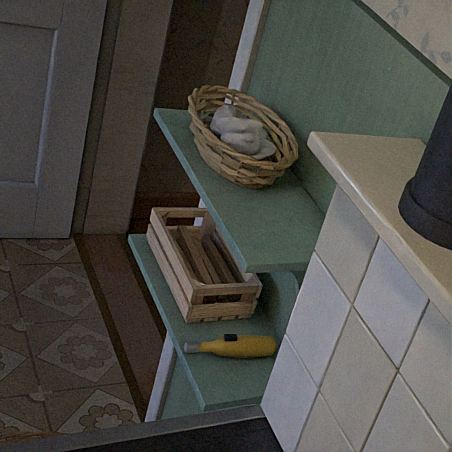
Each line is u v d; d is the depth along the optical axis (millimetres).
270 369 1455
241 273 1576
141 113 2720
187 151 1409
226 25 2826
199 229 1689
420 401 953
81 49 2451
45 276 2630
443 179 883
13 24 2331
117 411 2266
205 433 1224
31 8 2313
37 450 1094
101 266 2773
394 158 1068
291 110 1487
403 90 1198
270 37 1552
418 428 956
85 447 1127
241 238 1238
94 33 2441
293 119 1481
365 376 1048
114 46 2538
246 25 1601
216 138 1330
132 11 2496
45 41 2403
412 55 1178
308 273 1169
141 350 2501
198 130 1373
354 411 1072
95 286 2673
